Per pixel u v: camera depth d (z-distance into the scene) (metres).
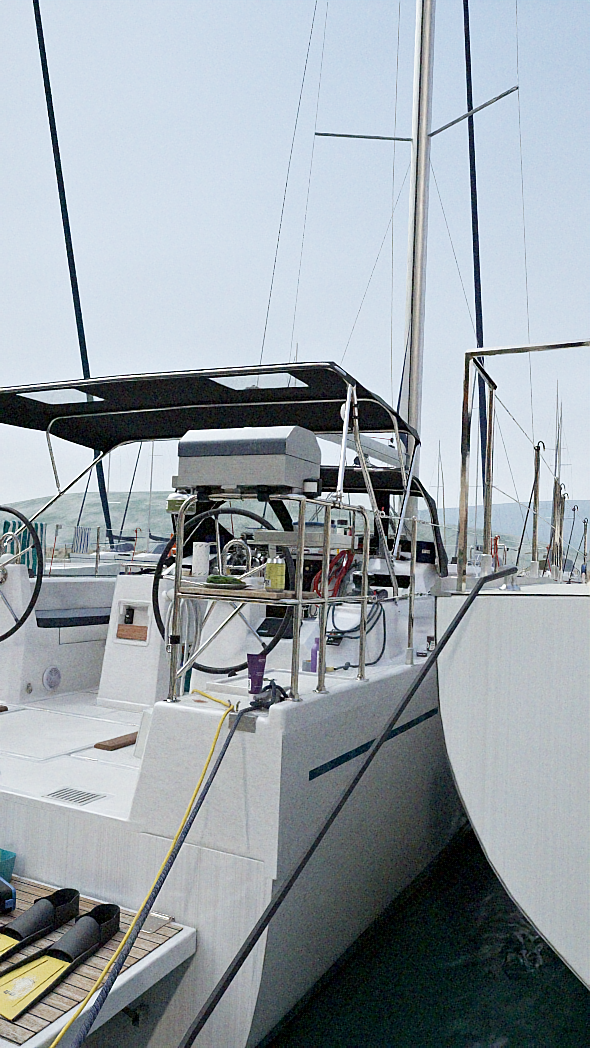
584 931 1.834
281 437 2.525
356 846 3.024
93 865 2.742
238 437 2.606
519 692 1.933
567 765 1.873
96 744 3.646
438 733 3.948
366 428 5.530
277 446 2.523
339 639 3.809
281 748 2.439
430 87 9.495
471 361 2.113
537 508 3.672
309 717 2.602
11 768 3.258
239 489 2.614
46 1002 2.065
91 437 6.245
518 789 1.920
